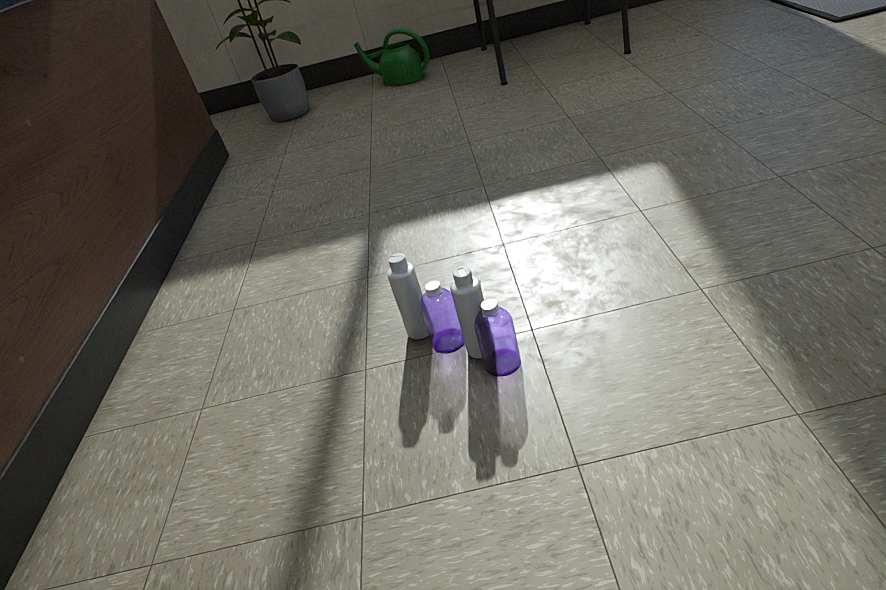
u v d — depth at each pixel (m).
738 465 0.791
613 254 1.223
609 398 0.926
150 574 0.845
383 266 1.370
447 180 1.659
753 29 2.113
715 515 0.744
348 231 1.541
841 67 1.710
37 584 0.871
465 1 2.565
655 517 0.758
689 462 0.810
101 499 0.978
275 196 1.818
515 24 2.638
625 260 1.198
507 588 0.725
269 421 1.042
